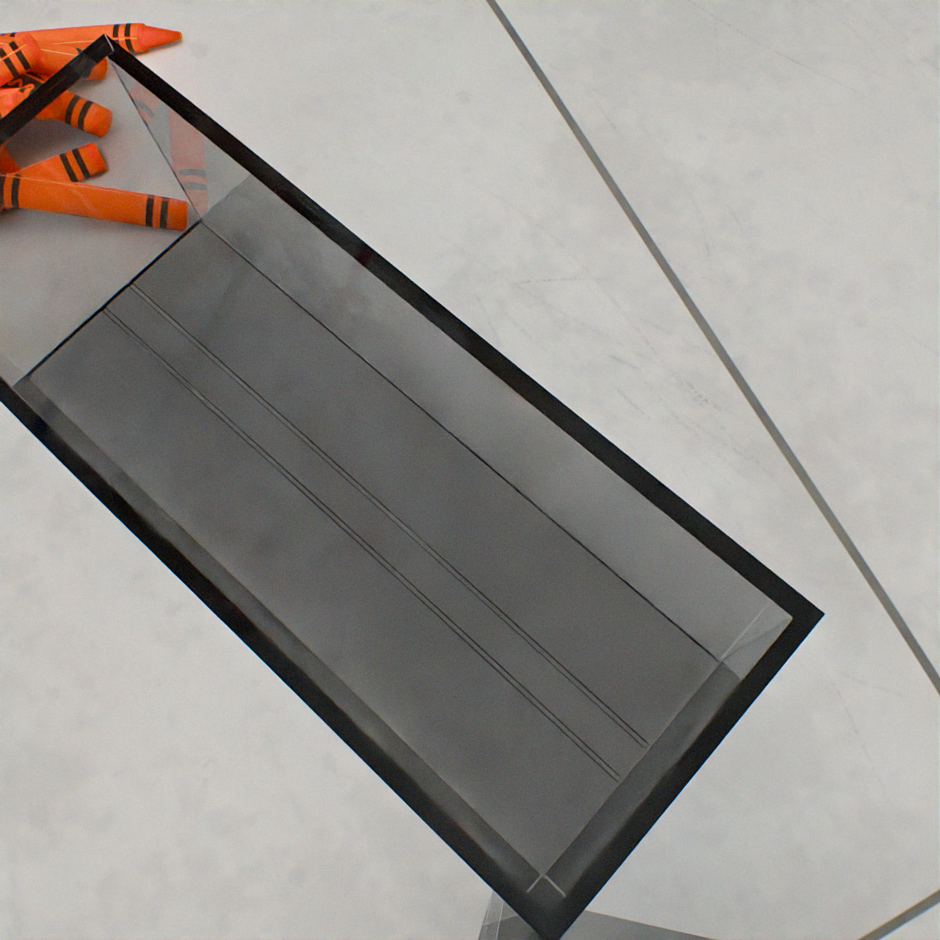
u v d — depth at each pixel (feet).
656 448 1.306
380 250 1.419
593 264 1.398
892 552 1.248
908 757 1.169
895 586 1.234
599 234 1.413
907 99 1.465
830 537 1.258
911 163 1.429
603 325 1.367
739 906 1.125
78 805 1.191
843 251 1.387
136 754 1.208
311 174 1.465
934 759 1.166
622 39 1.520
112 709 1.226
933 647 1.209
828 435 1.301
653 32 1.522
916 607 1.225
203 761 1.202
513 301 1.384
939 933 1.103
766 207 1.415
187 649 1.246
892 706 1.188
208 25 1.563
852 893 1.123
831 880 1.129
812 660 1.210
